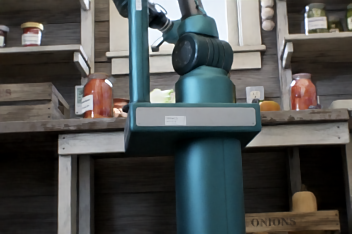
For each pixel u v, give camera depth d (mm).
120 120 2217
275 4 2724
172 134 1817
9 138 2300
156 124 1787
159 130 1787
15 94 2286
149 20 2449
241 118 1816
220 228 1785
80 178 2553
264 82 2735
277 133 2204
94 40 2822
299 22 2795
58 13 2863
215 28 2022
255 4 2805
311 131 2200
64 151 2227
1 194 2676
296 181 2507
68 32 2838
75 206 2267
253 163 2654
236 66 2743
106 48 2810
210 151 1837
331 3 2807
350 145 2337
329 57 2651
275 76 2739
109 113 2295
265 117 2193
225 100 1923
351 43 2513
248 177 2641
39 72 2727
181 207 1838
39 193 2668
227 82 1947
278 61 2715
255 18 2789
